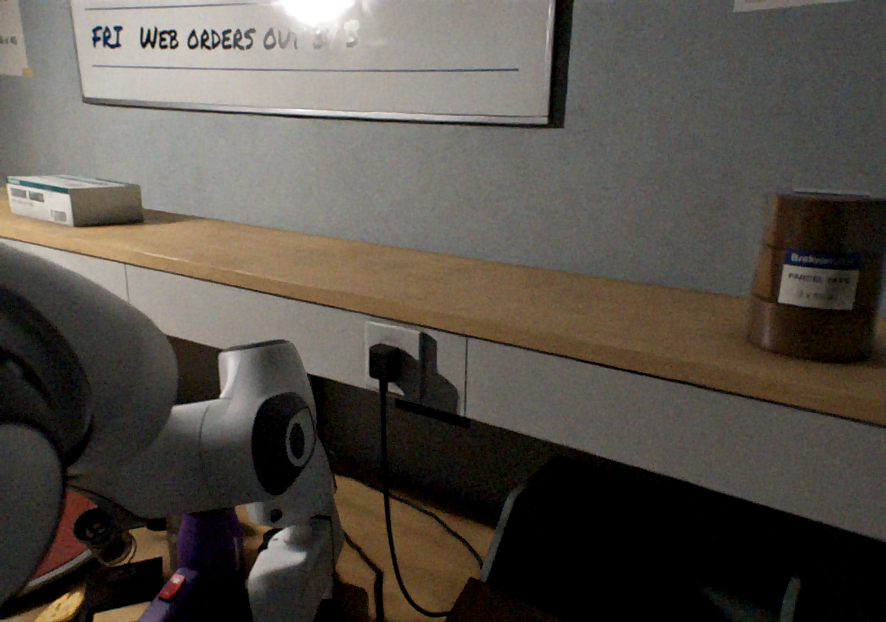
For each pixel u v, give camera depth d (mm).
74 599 978
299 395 725
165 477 640
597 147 1016
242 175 1415
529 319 807
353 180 1267
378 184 1239
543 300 892
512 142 1086
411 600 946
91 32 1545
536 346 772
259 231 1330
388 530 920
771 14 875
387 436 1348
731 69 908
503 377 808
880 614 949
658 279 1007
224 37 1345
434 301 874
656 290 958
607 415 748
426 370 867
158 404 455
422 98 1142
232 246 1180
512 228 1115
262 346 722
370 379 907
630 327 787
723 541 905
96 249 1174
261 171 1385
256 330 1018
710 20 910
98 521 955
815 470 651
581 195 1043
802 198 671
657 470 731
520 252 1116
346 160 1267
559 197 1062
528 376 790
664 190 979
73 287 398
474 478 1256
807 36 860
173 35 1416
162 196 1557
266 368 707
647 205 995
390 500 1268
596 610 1006
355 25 1183
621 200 1013
